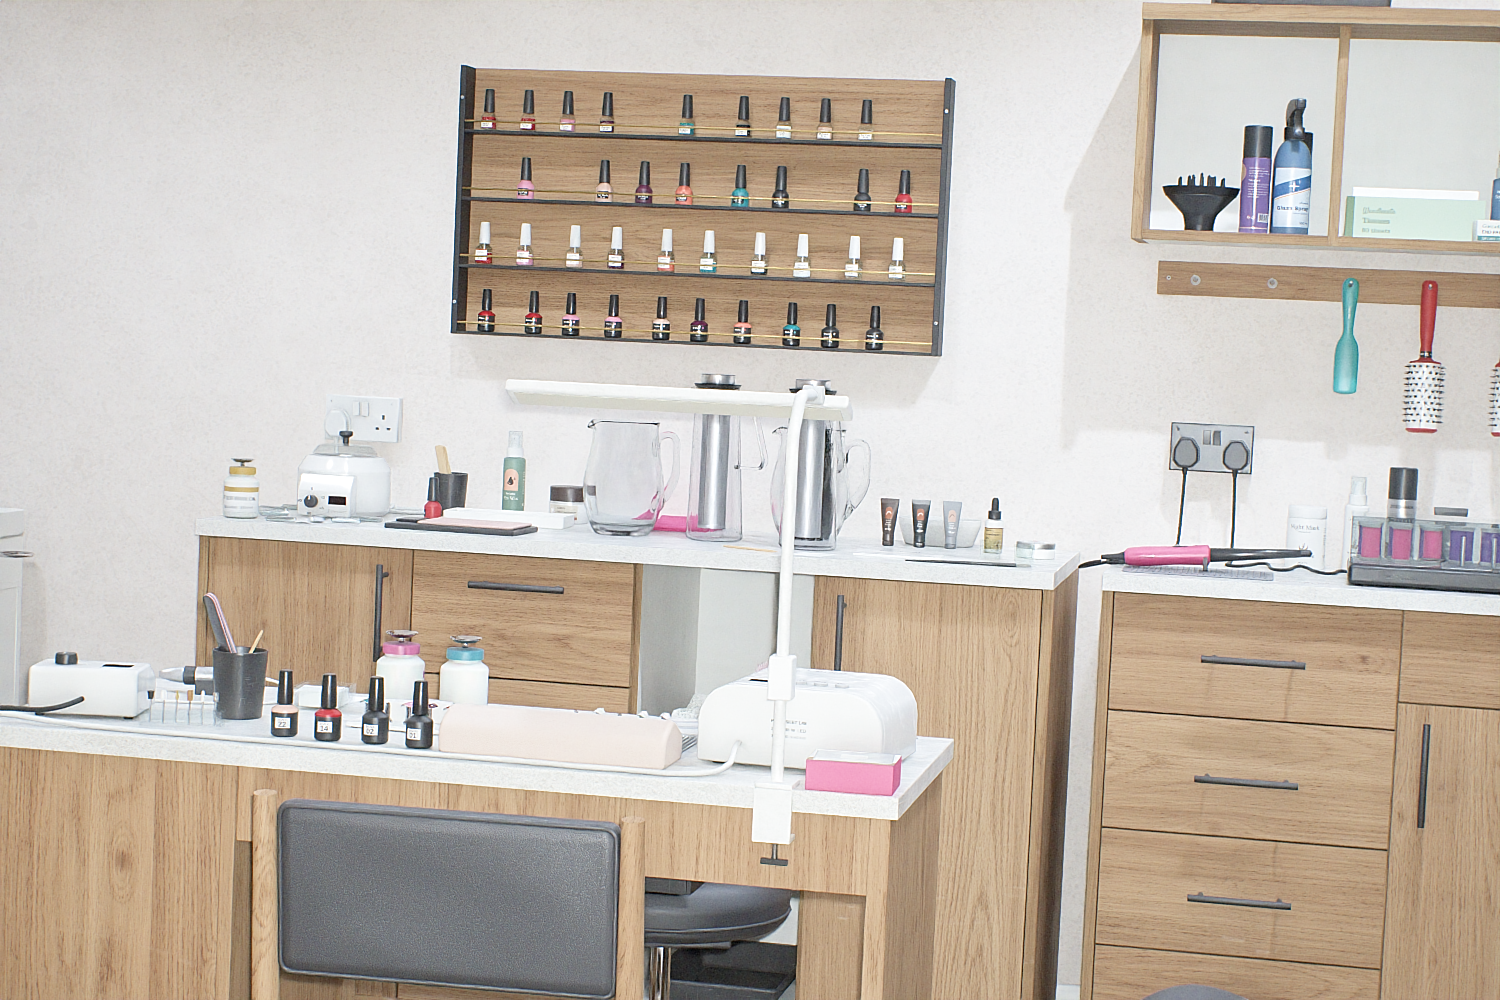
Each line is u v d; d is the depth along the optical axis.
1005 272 4.979
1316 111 4.842
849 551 4.734
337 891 2.775
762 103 5.049
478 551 4.690
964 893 4.568
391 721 3.426
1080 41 4.928
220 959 3.292
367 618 4.759
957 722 4.555
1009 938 4.557
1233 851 4.524
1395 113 4.814
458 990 4.762
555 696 4.697
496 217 5.166
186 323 5.312
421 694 3.280
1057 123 4.944
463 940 2.763
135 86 5.307
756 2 5.046
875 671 4.579
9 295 5.385
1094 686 4.987
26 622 5.416
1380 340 4.848
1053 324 4.966
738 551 4.630
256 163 5.264
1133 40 4.908
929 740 3.535
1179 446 4.876
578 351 5.153
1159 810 4.546
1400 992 4.481
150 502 5.348
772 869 3.152
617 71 5.107
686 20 5.075
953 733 4.557
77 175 5.342
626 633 4.664
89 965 3.327
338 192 5.233
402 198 5.207
